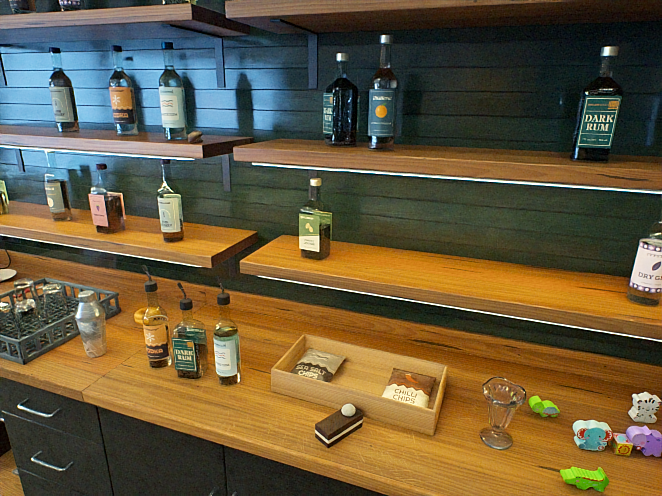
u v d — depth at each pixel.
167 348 1.370
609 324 1.027
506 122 1.244
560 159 1.058
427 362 1.307
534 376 1.371
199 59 1.508
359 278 1.219
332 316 1.623
